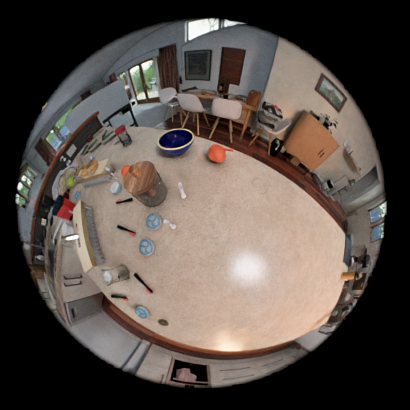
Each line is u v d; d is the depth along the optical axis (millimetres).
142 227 305
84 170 244
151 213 322
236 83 1469
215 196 347
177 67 1260
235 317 201
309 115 632
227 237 302
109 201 332
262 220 321
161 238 296
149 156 409
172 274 260
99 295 592
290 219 323
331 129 549
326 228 302
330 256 240
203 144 436
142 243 271
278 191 363
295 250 279
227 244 295
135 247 281
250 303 220
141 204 332
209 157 377
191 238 300
